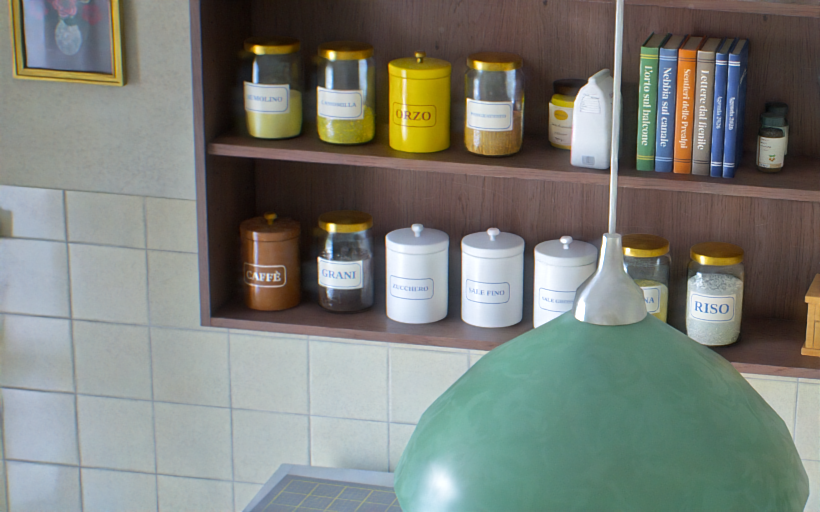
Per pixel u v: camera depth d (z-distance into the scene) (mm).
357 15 3206
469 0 3179
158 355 3467
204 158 3064
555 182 3259
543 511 1546
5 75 3339
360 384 3443
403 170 3281
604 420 1578
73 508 3581
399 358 3420
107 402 3506
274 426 3486
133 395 3496
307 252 3345
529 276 3316
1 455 3562
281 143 3092
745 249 3261
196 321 3438
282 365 3447
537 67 3201
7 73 3337
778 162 3071
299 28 3223
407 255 3132
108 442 3531
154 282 3424
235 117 3189
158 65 3304
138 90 3322
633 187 3248
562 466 1560
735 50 3021
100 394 3503
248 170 3274
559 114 3127
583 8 3163
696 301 3115
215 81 3082
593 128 3024
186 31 3281
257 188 3318
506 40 3193
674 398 1610
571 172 3020
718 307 3108
